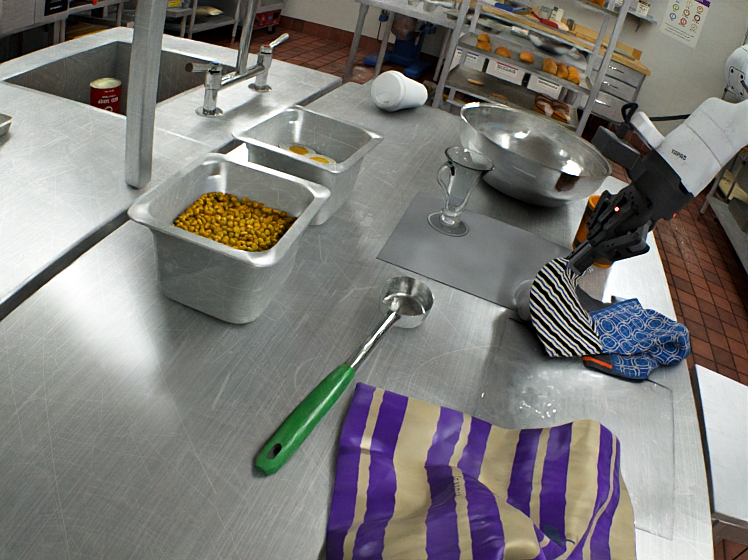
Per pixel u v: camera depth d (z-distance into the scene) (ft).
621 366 2.084
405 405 1.590
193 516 1.201
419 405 1.603
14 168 2.191
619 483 1.514
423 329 2.005
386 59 17.021
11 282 1.625
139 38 1.901
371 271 2.217
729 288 10.233
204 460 1.343
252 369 1.649
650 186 1.806
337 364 1.759
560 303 2.070
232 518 1.229
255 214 1.978
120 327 1.629
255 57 4.342
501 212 2.960
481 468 1.538
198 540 1.152
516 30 10.642
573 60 9.326
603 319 2.244
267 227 1.919
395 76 3.678
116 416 1.363
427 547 1.114
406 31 15.461
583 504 1.344
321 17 17.997
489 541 1.069
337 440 1.515
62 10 7.613
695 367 2.795
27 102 2.808
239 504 1.268
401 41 16.847
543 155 3.581
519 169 2.831
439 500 1.302
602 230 2.104
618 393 1.964
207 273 1.651
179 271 1.680
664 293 2.722
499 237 2.710
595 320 2.222
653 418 1.888
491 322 2.137
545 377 1.946
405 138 3.503
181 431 1.394
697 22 14.211
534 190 2.898
